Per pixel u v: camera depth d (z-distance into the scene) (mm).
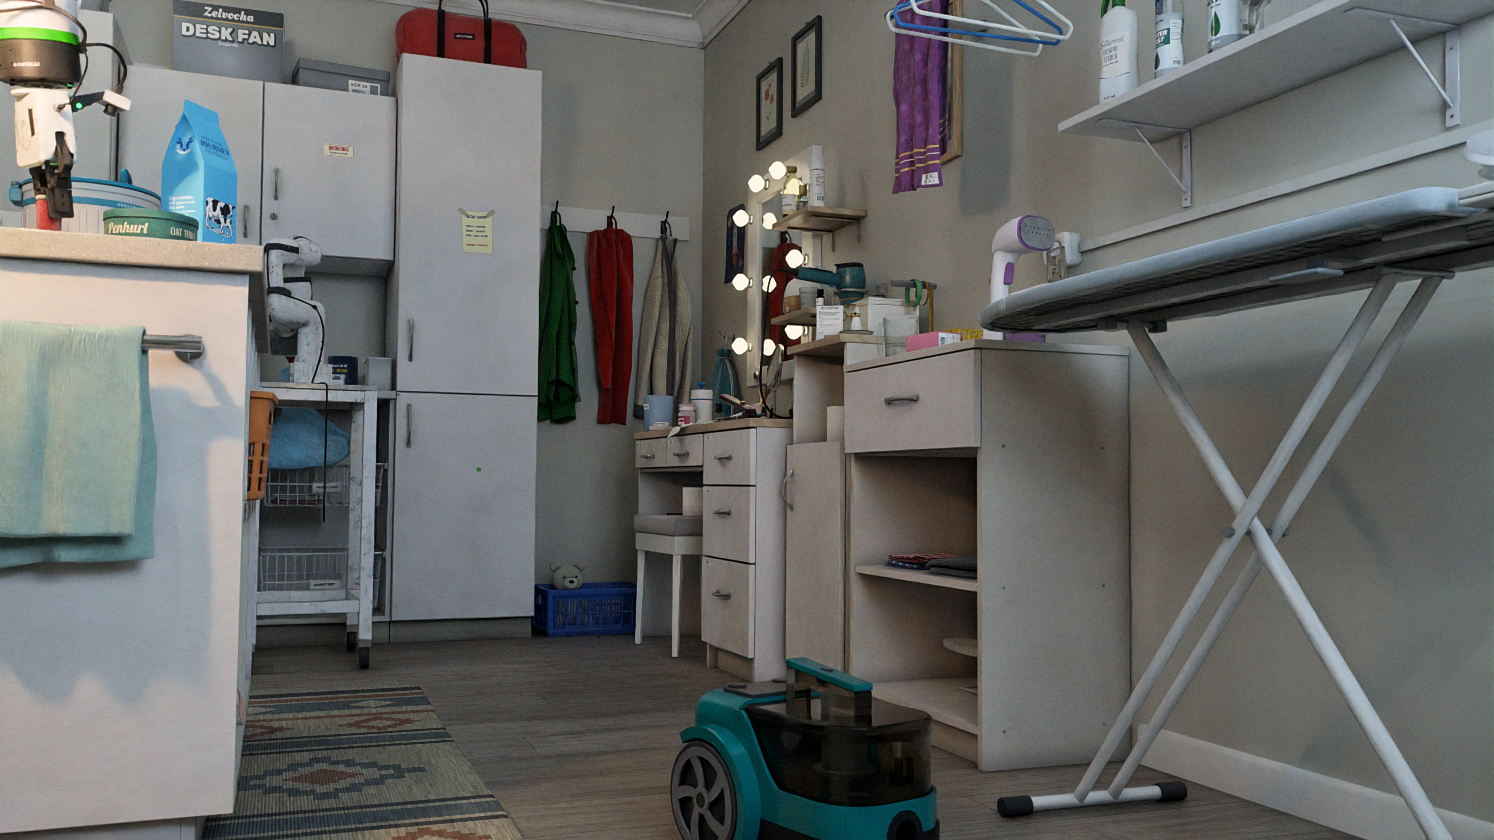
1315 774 2121
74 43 1715
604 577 5102
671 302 5091
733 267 4934
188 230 1790
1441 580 1909
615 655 4056
